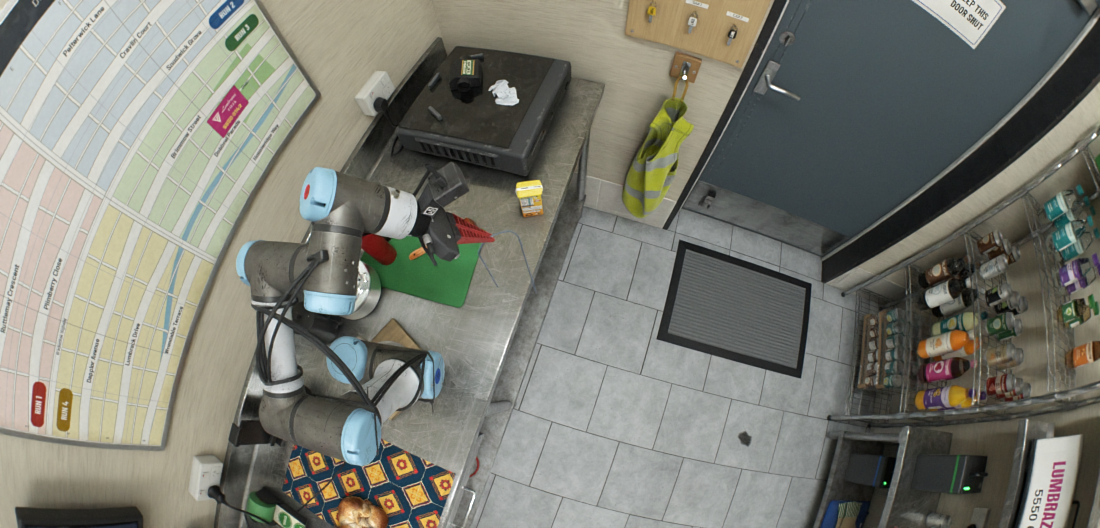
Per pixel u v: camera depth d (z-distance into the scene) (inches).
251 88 20.31
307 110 27.22
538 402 63.49
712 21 30.25
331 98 30.21
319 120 29.82
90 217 9.92
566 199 68.77
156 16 9.85
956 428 32.92
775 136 47.90
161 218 15.83
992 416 25.10
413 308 33.79
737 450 58.41
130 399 13.68
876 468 41.35
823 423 58.50
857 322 65.49
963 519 22.01
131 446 13.10
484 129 35.69
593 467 58.97
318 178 13.19
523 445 60.75
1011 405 17.55
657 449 59.61
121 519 8.93
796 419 59.46
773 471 56.15
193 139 16.84
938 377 34.76
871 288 62.24
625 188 59.90
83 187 8.96
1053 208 15.27
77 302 9.38
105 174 10.46
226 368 24.90
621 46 38.22
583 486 57.76
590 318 68.70
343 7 26.13
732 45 31.88
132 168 12.48
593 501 56.66
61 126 6.20
